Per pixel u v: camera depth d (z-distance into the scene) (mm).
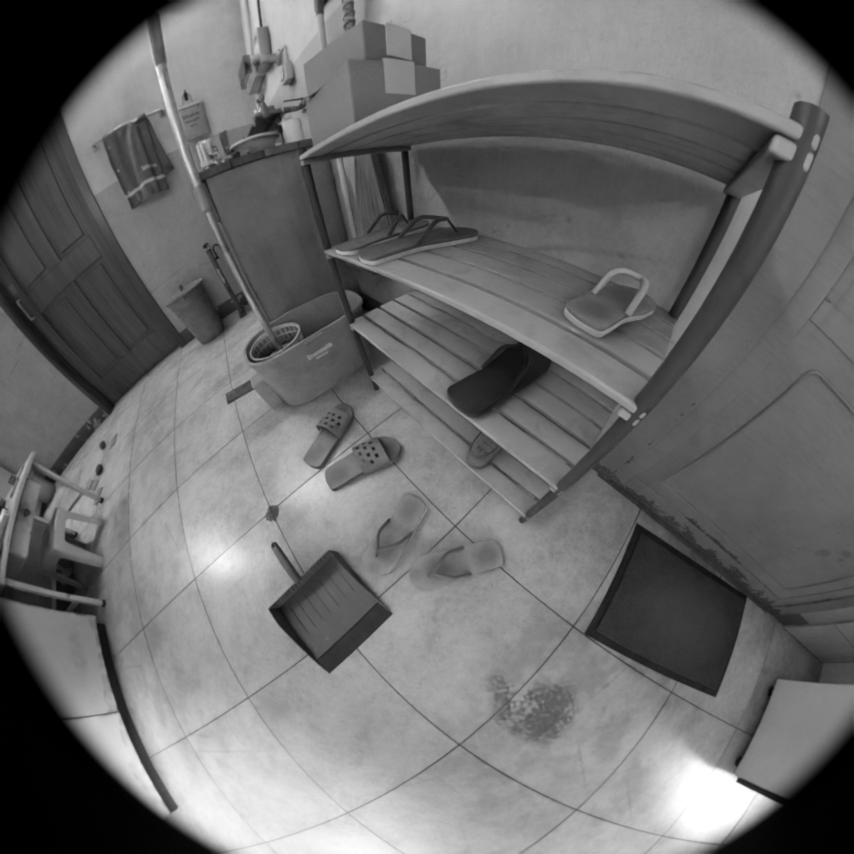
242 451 682
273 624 391
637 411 180
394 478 657
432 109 130
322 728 247
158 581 356
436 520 592
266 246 628
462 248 394
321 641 386
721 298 88
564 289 296
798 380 171
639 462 526
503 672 371
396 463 684
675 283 266
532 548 548
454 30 130
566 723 275
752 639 275
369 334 577
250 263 620
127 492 501
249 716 213
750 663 230
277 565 486
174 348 1115
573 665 367
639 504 596
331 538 548
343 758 203
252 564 474
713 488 384
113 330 650
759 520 302
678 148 101
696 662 295
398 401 722
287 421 763
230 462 653
